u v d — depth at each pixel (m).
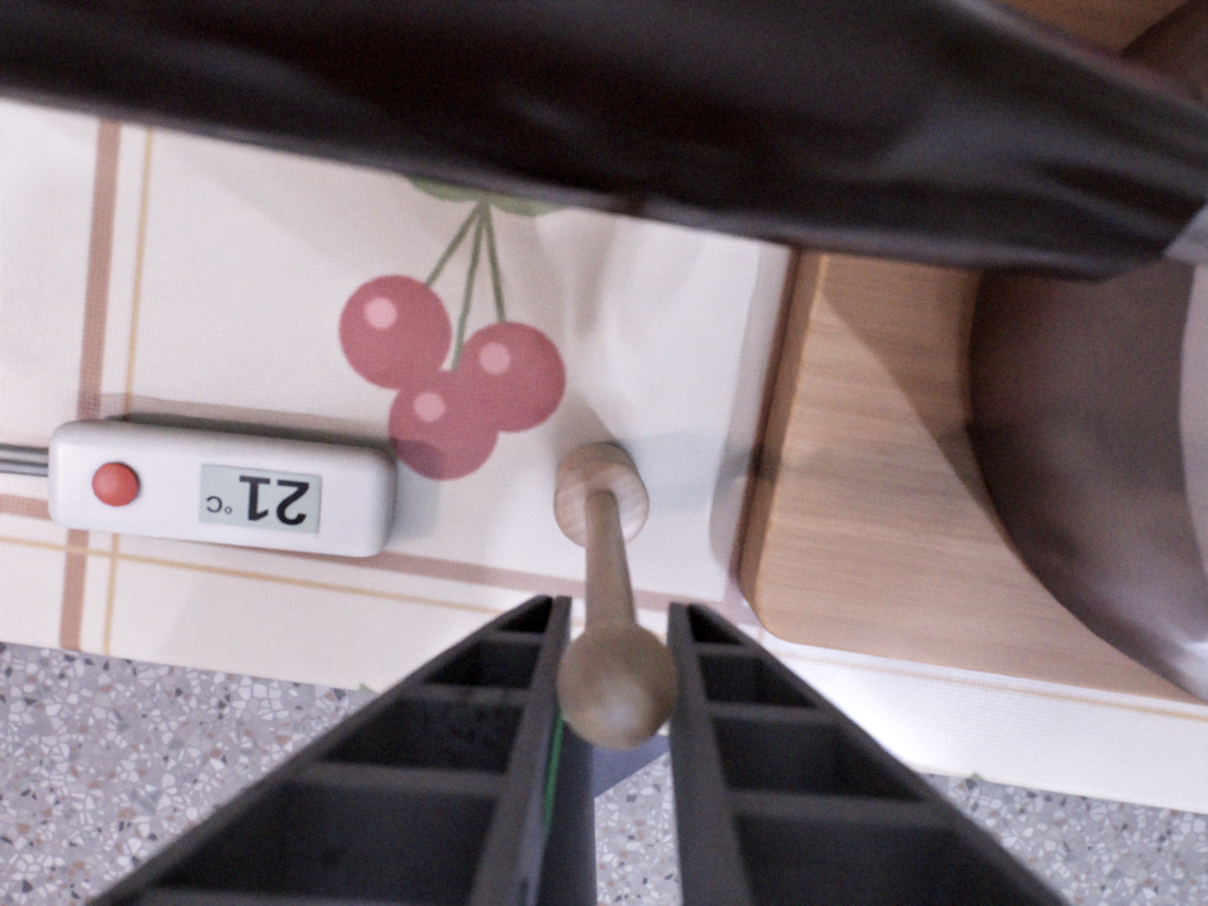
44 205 0.164
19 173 0.163
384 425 0.172
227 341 0.169
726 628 0.088
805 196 0.052
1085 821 1.018
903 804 0.056
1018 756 0.188
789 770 0.068
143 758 0.969
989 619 0.164
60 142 0.162
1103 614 0.137
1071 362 0.119
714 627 0.090
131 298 0.167
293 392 0.171
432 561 0.177
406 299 0.169
